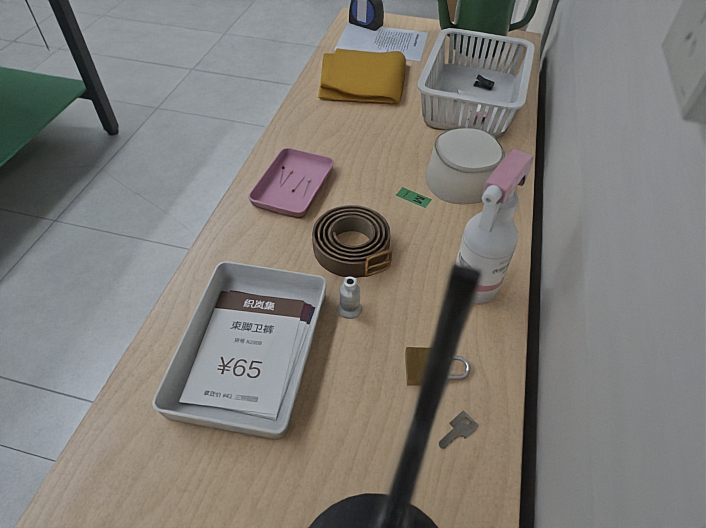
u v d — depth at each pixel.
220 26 3.016
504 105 0.780
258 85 2.606
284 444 0.514
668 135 0.367
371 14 1.063
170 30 2.973
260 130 2.358
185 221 1.969
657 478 0.285
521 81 0.826
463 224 0.720
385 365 0.573
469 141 0.744
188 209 2.012
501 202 0.481
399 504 0.263
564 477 0.436
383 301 0.630
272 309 0.611
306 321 0.602
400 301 0.631
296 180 0.768
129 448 0.508
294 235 0.700
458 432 0.522
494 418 0.535
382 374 0.566
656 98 0.406
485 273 0.579
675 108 0.365
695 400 0.264
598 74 0.609
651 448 0.299
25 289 1.746
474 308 0.626
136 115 2.418
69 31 1.943
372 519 0.463
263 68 2.715
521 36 1.088
